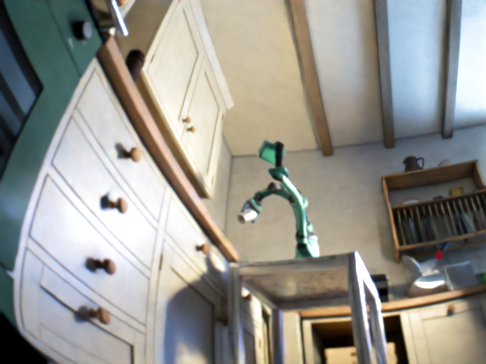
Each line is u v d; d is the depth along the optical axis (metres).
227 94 2.576
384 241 2.784
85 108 0.720
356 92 3.283
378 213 3.000
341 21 2.921
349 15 2.903
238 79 3.085
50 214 0.499
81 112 0.701
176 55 1.909
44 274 0.403
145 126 0.933
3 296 0.221
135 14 1.849
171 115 1.713
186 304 0.913
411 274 2.522
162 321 0.732
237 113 3.267
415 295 1.980
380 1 2.765
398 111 3.451
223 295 1.193
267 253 2.715
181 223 1.062
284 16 2.845
